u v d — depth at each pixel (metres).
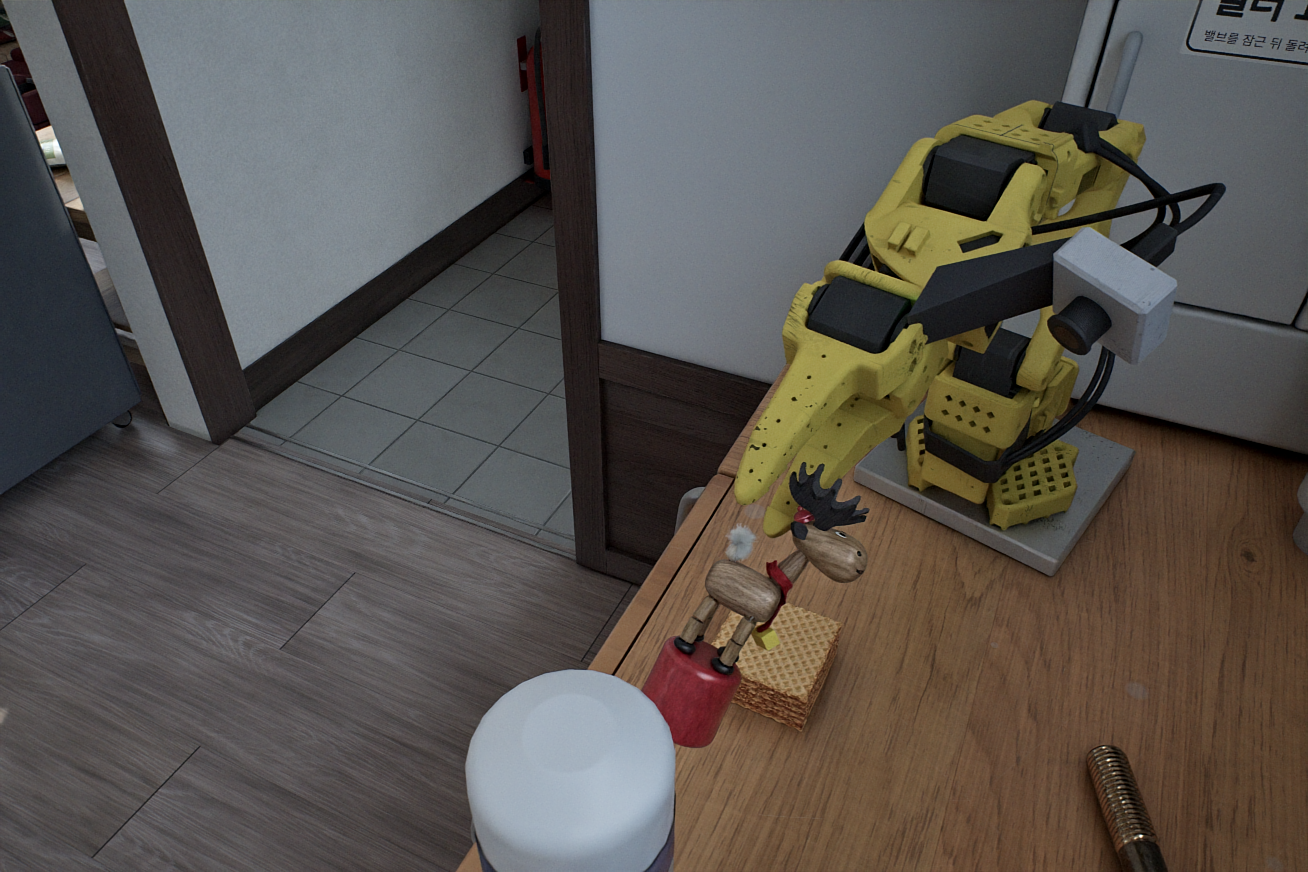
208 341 1.838
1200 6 0.528
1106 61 0.563
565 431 1.977
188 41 1.647
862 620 0.547
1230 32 0.529
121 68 1.528
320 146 1.995
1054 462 0.608
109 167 1.587
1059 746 0.483
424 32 2.194
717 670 0.347
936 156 0.381
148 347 1.849
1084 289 0.312
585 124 1.164
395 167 2.229
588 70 1.127
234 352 1.906
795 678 0.483
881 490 0.627
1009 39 0.923
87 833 1.288
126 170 1.584
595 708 0.253
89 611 1.593
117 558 1.689
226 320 1.891
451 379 2.122
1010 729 0.490
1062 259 0.312
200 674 1.493
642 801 0.239
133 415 2.015
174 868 1.250
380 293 2.294
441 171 2.392
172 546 1.712
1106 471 0.628
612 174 1.204
